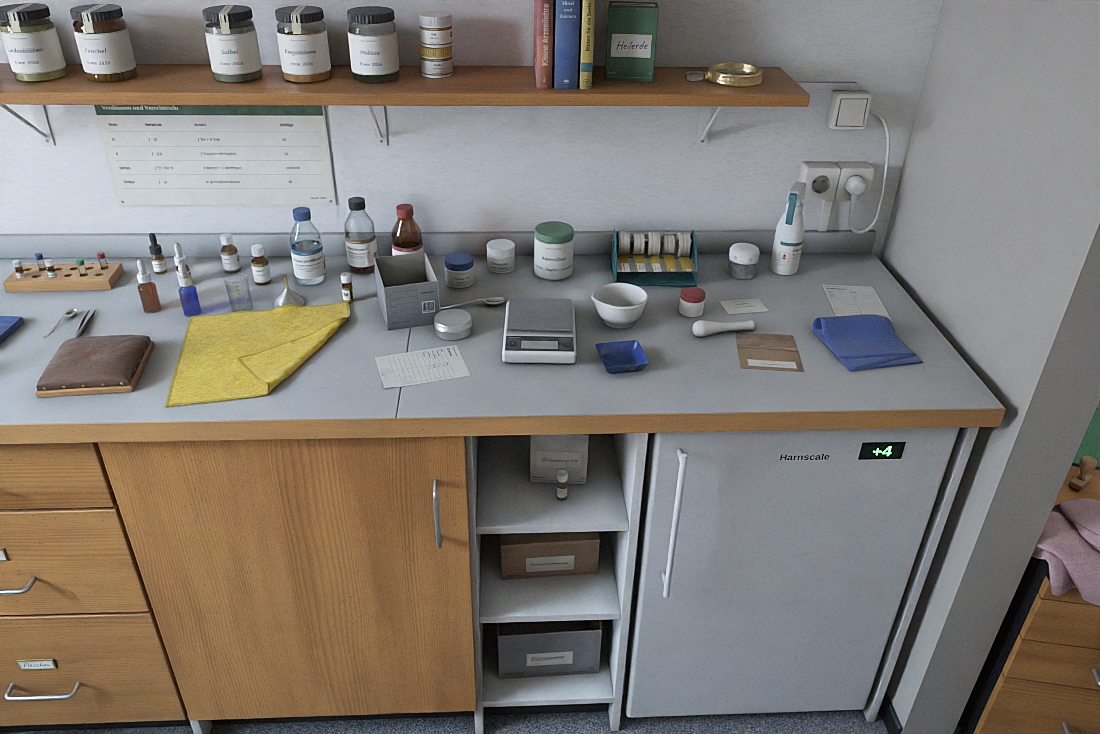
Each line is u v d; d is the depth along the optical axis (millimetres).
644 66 1586
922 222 1763
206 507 1489
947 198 1663
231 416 1376
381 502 1503
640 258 1807
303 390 1441
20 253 1832
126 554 1539
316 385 1454
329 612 1643
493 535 1898
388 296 1574
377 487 1484
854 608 1742
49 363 1438
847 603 1733
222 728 1910
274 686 1751
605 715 1954
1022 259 1426
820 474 1545
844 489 1567
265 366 1491
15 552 1523
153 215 1821
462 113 1738
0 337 1546
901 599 1743
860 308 1713
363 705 1798
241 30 1511
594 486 1677
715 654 1797
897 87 1755
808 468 1536
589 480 1692
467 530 1549
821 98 1760
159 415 1375
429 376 1482
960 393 1468
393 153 1775
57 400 1405
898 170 1852
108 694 1739
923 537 1677
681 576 1667
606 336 1607
